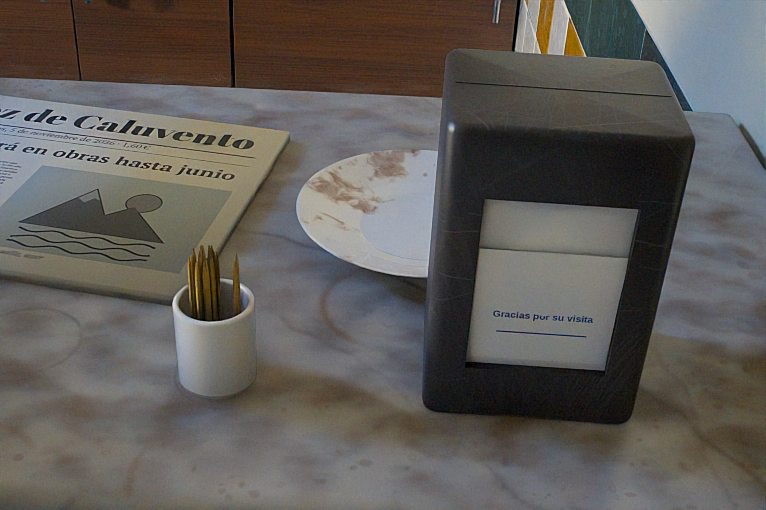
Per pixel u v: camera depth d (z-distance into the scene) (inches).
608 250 16.98
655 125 16.04
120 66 86.59
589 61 18.16
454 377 18.40
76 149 26.45
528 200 16.34
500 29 84.24
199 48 85.60
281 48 85.49
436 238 17.10
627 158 15.84
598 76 17.60
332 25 84.31
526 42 78.52
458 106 16.28
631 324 17.56
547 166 15.99
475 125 15.77
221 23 84.37
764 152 29.04
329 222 23.59
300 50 85.56
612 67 17.97
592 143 15.74
